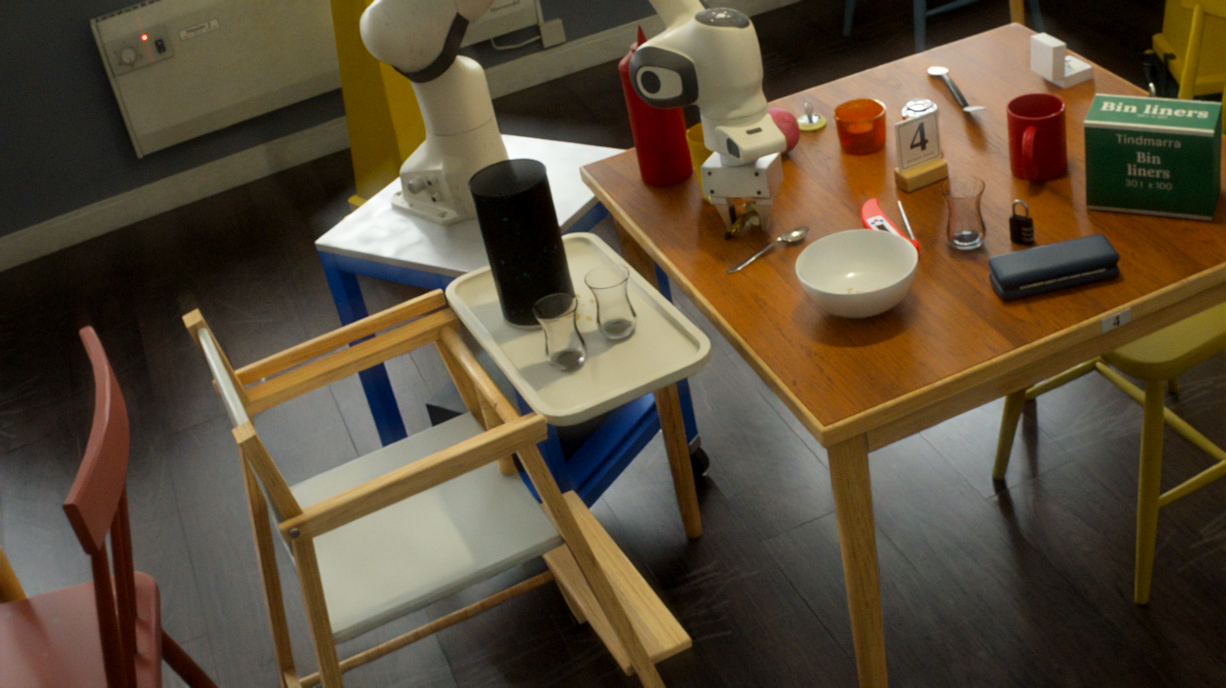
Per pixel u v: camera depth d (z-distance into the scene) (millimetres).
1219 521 2474
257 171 4298
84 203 4160
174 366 3526
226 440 3227
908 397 1713
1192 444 2650
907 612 2450
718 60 1929
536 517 1955
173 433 3288
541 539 1917
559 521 1880
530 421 1796
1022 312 1804
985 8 4396
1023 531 2554
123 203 4192
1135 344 2178
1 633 2092
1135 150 1886
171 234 4121
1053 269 1807
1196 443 2396
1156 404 2204
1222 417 2693
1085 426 2750
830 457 1777
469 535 1949
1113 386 2831
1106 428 2734
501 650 2551
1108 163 1915
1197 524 2480
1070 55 2362
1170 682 2212
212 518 3003
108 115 4069
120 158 4140
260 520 2109
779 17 4595
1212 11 2317
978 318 1810
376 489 1742
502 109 4388
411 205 2463
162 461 3204
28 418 3454
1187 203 1894
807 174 2183
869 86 2388
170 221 4191
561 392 1859
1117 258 1808
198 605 2784
